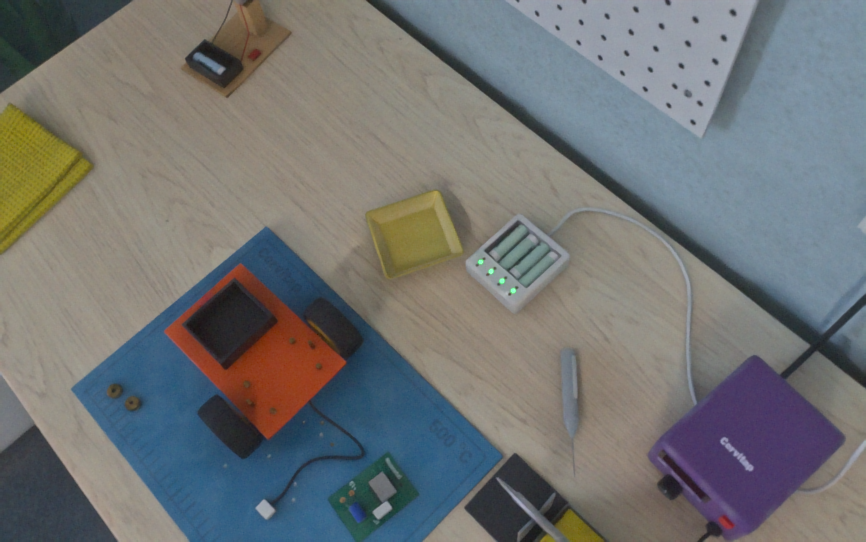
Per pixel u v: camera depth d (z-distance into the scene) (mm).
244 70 951
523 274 784
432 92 917
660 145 750
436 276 815
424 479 724
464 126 892
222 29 982
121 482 751
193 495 737
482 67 916
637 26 623
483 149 877
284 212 865
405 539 703
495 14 816
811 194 636
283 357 743
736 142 663
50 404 792
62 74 980
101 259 860
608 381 751
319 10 987
